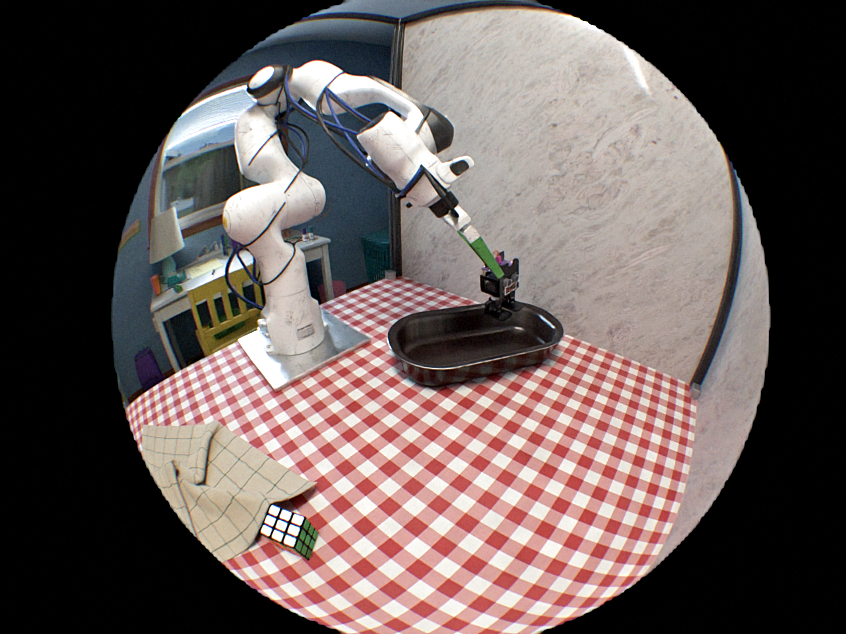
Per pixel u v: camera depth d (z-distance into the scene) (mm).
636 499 349
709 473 247
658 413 513
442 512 374
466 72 655
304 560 274
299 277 630
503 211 783
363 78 481
